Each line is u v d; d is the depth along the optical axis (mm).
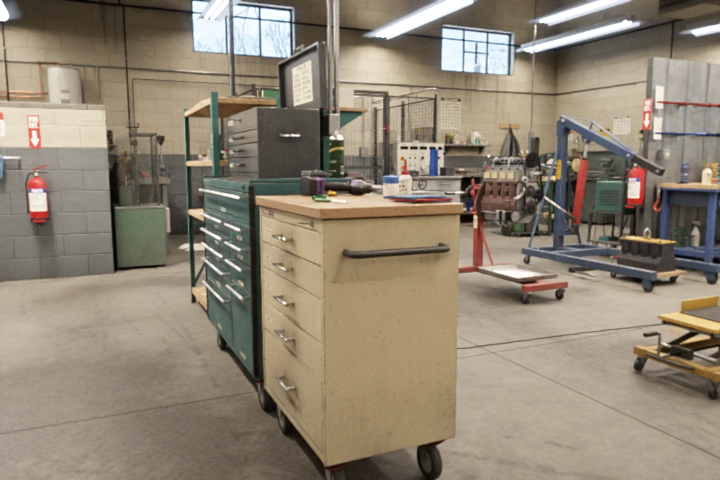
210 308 3316
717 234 6459
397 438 1827
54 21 7984
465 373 2963
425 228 1780
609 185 6603
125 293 4840
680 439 2246
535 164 4571
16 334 3668
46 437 2275
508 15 11036
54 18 7980
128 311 4241
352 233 1680
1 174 5174
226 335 2939
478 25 10789
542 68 11512
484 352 3294
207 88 8922
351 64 9845
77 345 3441
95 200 5587
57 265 5516
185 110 4335
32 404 2590
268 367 2269
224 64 8985
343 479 1779
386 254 1660
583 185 5917
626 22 8824
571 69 11325
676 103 5817
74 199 5511
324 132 2930
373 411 1779
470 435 2284
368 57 9958
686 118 6037
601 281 5291
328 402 1712
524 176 4547
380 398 1784
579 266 5814
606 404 2576
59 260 5518
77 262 5585
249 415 2471
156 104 8647
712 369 2654
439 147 8187
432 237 1794
